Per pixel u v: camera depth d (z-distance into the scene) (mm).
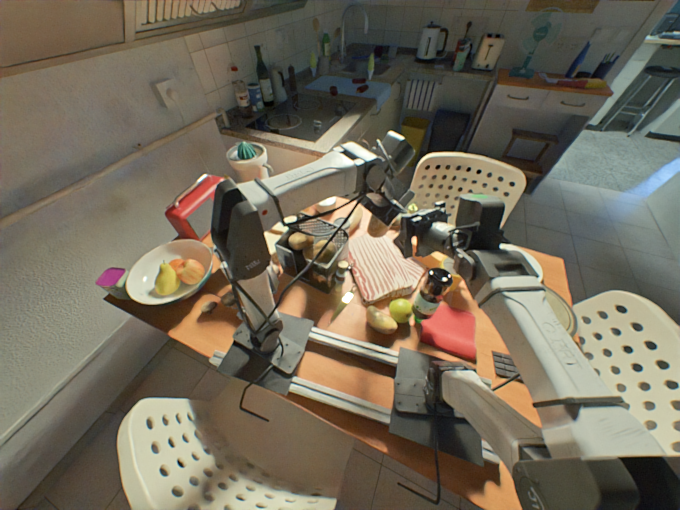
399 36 2123
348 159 398
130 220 1000
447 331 711
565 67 1867
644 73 3015
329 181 384
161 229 1134
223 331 720
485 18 1823
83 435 1101
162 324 735
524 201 2263
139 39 680
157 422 549
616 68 1767
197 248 852
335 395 587
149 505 413
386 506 1003
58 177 771
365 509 998
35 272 792
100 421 1148
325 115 1322
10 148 671
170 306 773
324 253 763
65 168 779
